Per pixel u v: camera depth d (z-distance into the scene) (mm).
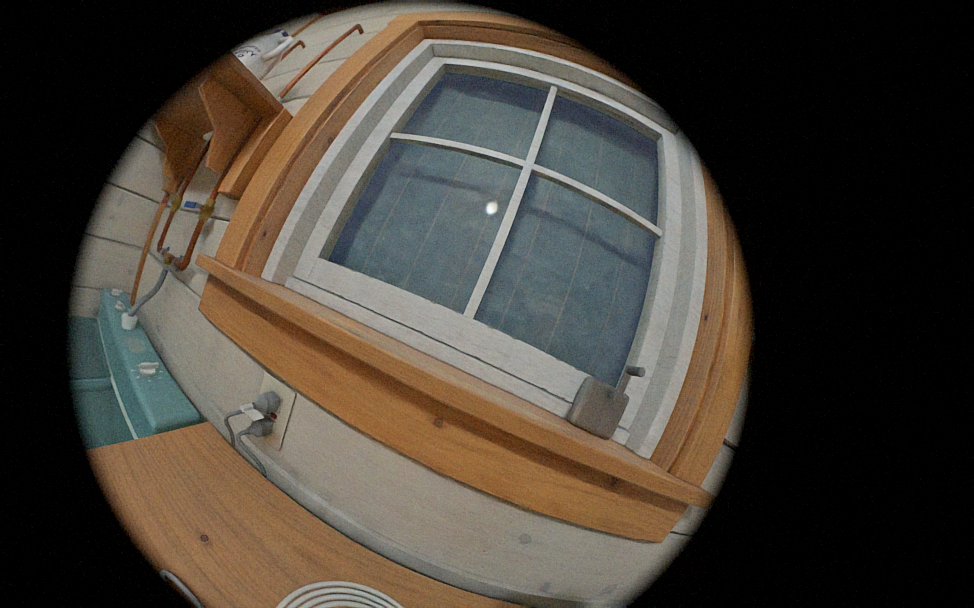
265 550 185
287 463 330
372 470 296
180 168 450
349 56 342
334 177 407
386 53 316
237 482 257
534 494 231
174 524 140
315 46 385
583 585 208
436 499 275
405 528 283
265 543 195
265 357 321
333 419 310
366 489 297
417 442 266
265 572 158
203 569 118
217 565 133
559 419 285
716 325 181
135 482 143
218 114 251
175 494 174
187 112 284
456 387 229
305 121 328
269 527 220
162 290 461
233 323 342
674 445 202
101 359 325
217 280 360
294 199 388
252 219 340
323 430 314
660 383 257
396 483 288
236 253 346
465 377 302
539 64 296
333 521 311
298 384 305
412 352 318
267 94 262
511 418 216
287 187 358
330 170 388
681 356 231
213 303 360
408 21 290
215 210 403
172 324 433
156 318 467
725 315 167
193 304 405
